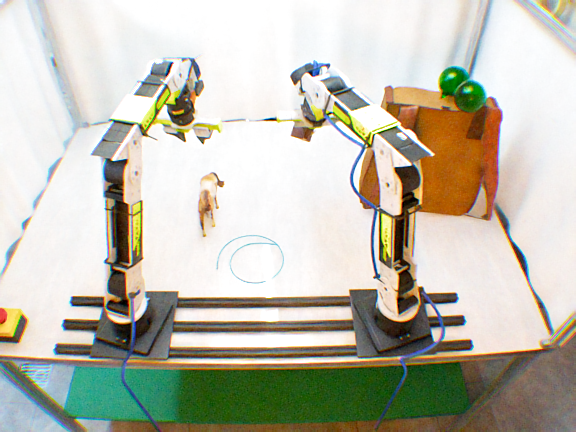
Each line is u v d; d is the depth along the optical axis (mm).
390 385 1501
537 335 1011
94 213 1300
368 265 1170
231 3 1334
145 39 1404
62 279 1124
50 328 1018
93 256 1182
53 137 1437
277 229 1260
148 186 1388
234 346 1000
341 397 1472
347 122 818
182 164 1466
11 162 1198
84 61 1459
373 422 1620
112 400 1447
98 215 1295
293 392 1486
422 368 1545
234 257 1187
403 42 1436
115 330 977
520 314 1055
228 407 1445
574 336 1859
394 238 894
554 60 986
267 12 1362
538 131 1091
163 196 1355
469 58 1444
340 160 1486
